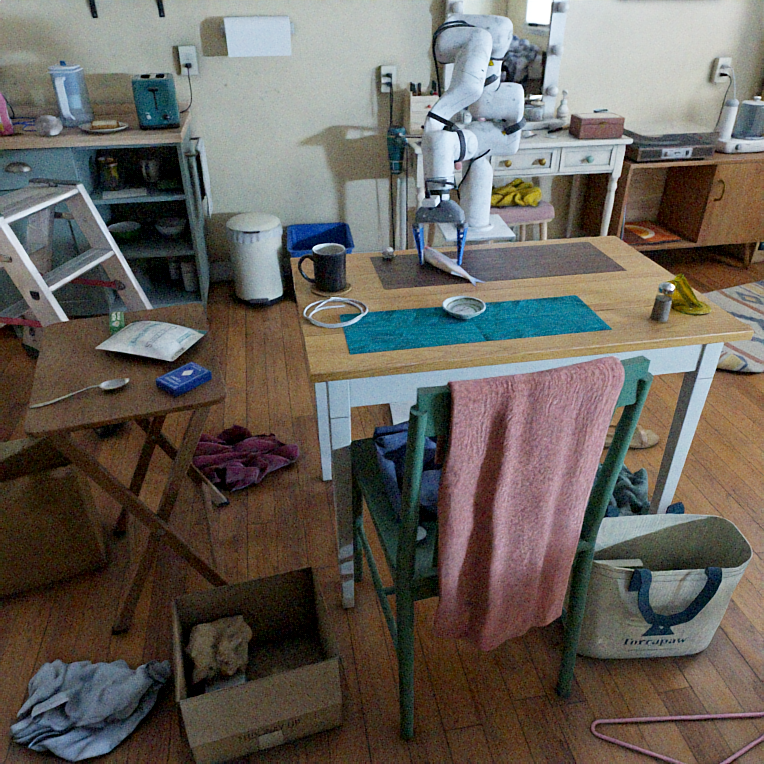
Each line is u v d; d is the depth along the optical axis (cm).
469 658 153.4
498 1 296.1
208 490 191.1
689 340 135.3
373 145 326.9
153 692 144.7
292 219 338.9
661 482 164.4
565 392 94.1
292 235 335.2
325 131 319.2
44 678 141.6
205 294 298.8
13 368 270.2
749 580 173.1
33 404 127.5
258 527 190.7
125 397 130.0
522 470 100.8
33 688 140.6
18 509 159.8
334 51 301.6
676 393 252.0
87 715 134.8
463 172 196.4
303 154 323.0
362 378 130.2
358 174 333.1
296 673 125.1
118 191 278.6
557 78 317.8
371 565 151.1
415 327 138.4
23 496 158.5
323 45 299.4
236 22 278.0
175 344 141.9
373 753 134.6
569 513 108.5
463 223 159.7
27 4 271.3
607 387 96.2
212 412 241.9
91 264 228.6
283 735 134.8
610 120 296.9
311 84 307.1
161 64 291.5
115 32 282.0
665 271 165.2
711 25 326.8
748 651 154.8
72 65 263.0
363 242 352.6
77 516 167.4
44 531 165.5
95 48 283.8
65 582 173.4
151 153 306.5
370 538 186.7
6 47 277.7
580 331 136.7
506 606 115.3
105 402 128.5
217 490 195.6
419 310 145.8
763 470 212.1
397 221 350.0
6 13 271.5
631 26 320.0
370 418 238.2
